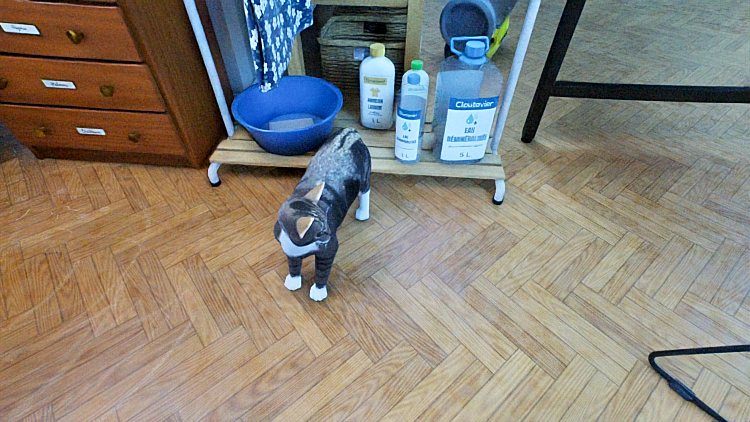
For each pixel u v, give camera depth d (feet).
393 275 3.000
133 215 3.463
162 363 2.493
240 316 2.738
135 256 3.125
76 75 3.195
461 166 3.593
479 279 2.974
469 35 5.319
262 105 4.029
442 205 3.566
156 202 3.586
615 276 2.997
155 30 3.121
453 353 2.548
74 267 3.047
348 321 2.715
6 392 2.384
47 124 3.610
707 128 4.506
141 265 3.060
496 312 2.768
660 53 6.045
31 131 3.693
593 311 2.775
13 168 3.939
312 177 2.565
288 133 3.387
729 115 4.705
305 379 2.423
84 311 2.767
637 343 2.604
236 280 2.960
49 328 2.676
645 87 3.748
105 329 2.666
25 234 3.298
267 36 2.590
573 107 4.864
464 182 3.803
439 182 3.801
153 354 2.537
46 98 3.395
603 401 2.337
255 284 2.935
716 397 2.371
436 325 2.694
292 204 2.233
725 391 2.398
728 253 3.171
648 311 2.779
